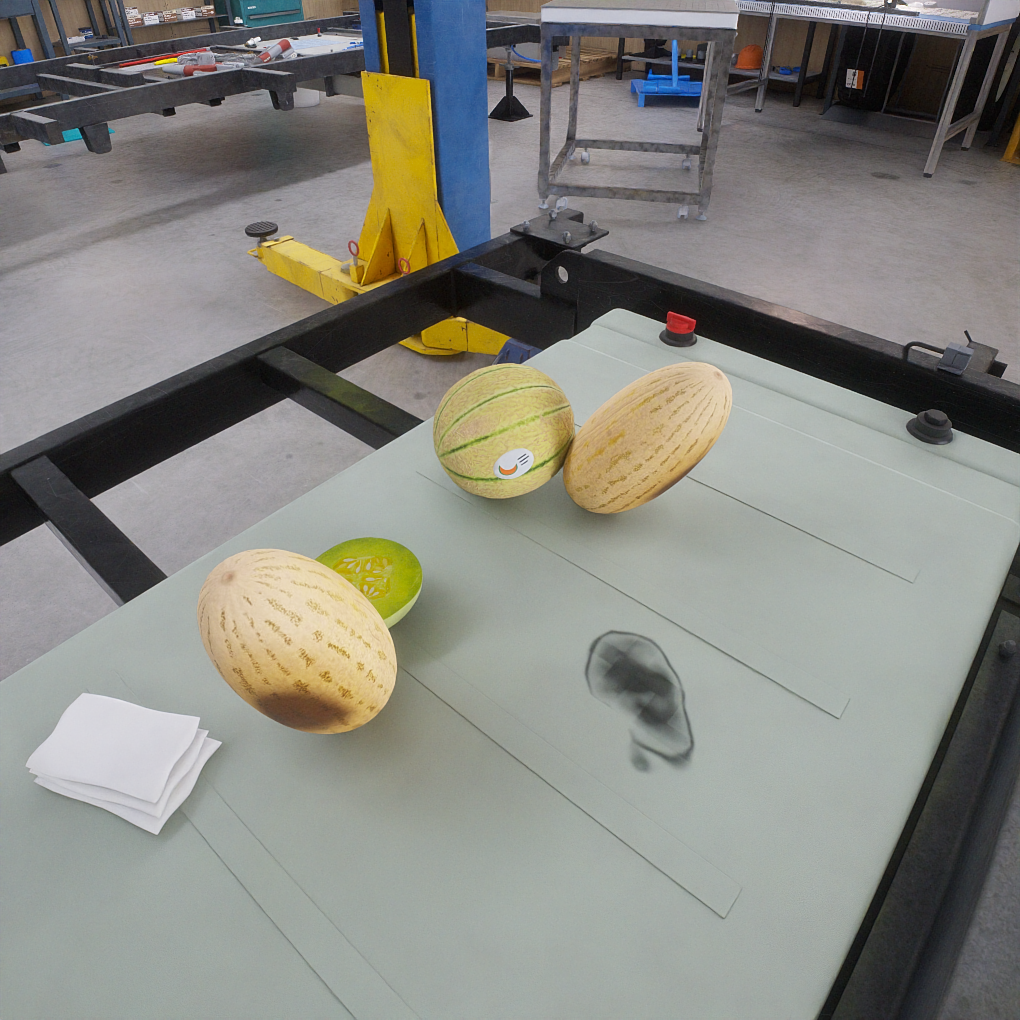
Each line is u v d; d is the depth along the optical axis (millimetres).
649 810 458
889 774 474
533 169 3594
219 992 376
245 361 1066
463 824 452
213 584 356
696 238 2819
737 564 630
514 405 615
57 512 797
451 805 462
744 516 679
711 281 2488
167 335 2208
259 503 1572
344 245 2783
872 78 4268
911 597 598
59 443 902
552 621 581
